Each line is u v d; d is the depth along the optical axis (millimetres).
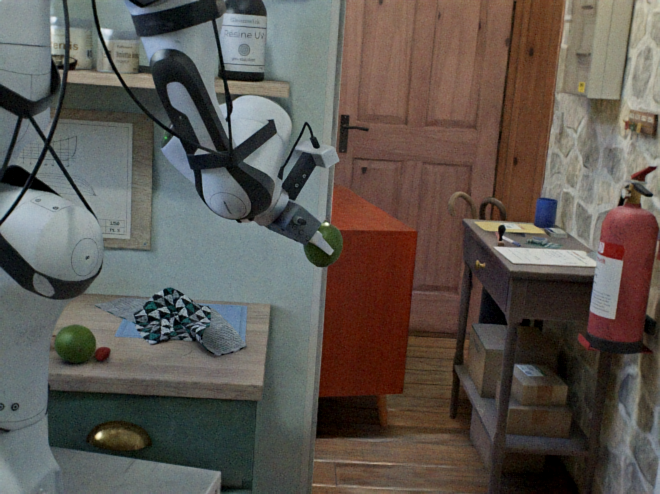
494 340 3229
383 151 4411
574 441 2862
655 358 2479
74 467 1172
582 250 2985
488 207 4469
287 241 1854
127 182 1807
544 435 2876
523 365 3044
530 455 3111
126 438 1435
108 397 1442
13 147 870
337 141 4401
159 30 1047
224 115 1223
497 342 3209
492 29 4282
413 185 4447
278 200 1334
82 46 1657
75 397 1441
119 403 1445
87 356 1458
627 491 2615
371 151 4412
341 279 3139
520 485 3035
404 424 3463
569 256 2860
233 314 1787
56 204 878
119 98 1780
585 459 2811
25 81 875
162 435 1459
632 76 2768
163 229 1841
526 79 4392
